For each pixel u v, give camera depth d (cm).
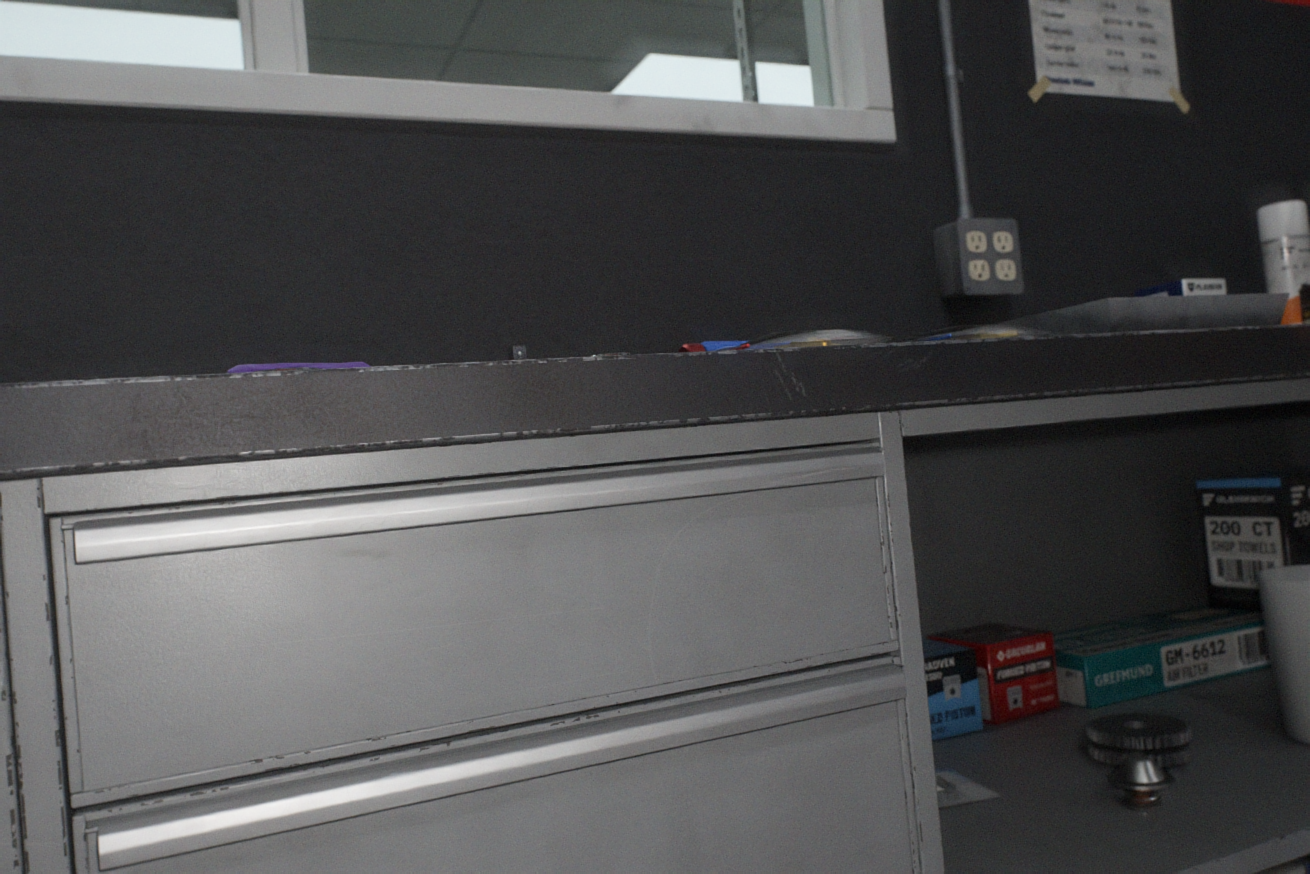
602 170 125.8
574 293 123.4
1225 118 170.8
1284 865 114.7
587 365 55.3
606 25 438.0
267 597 52.1
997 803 93.6
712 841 60.9
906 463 132.2
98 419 46.0
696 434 62.1
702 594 61.7
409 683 54.6
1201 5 170.2
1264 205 173.3
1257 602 139.9
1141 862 78.4
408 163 116.5
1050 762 103.6
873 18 142.7
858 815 65.0
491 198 120.1
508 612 56.9
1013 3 153.9
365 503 52.3
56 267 102.0
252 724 51.4
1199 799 90.0
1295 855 81.0
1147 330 78.5
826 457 63.3
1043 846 83.0
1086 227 156.9
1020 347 67.4
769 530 63.7
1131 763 89.2
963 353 65.5
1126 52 162.4
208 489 51.2
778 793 62.9
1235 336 75.5
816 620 64.7
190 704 50.4
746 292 132.8
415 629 54.9
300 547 52.8
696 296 129.9
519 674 57.0
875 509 66.9
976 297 145.4
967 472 136.0
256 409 48.6
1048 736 112.4
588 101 125.0
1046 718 119.4
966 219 141.0
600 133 126.0
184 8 388.8
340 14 405.4
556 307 122.4
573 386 55.0
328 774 52.5
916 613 67.7
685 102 130.3
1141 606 146.8
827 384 61.3
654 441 61.0
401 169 116.1
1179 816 86.6
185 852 49.9
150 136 106.1
